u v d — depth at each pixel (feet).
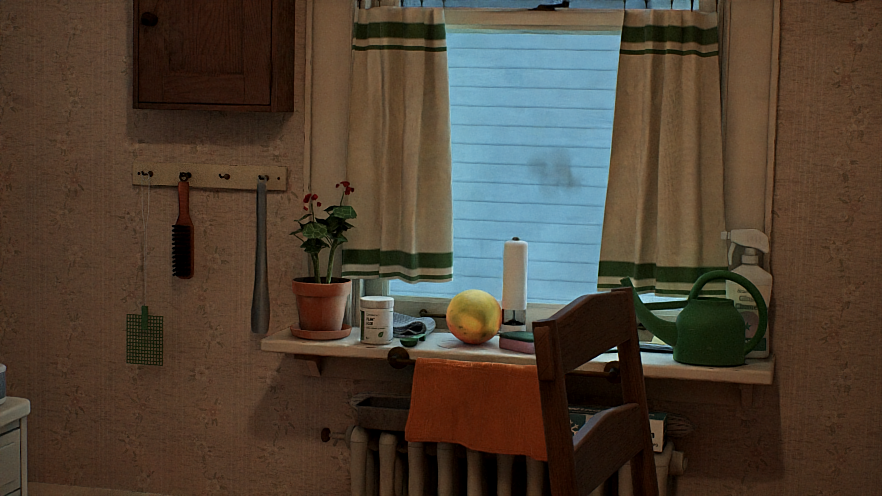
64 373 11.604
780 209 10.153
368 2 10.814
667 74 10.009
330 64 10.769
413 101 10.472
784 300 10.204
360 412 10.238
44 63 11.396
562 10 10.725
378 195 10.767
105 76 11.281
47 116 11.431
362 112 10.708
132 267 11.376
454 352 10.003
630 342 6.180
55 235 11.510
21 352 11.680
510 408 9.750
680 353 9.724
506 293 10.319
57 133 11.424
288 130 10.964
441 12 10.426
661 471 9.760
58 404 11.643
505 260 10.311
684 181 10.075
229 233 11.155
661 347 10.201
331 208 10.387
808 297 10.163
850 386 10.150
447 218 10.635
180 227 11.029
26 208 11.550
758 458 10.350
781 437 10.297
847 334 10.122
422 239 10.701
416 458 10.165
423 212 10.686
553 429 5.218
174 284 11.304
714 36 10.024
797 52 10.027
